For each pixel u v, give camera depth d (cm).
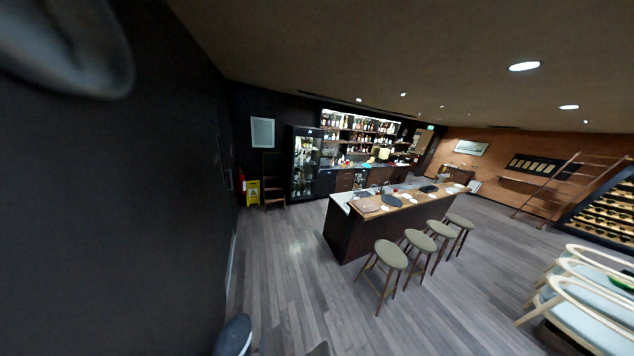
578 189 392.3
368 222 180.8
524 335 169.3
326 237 236.4
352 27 61.9
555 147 411.3
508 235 333.0
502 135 479.0
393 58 83.4
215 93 144.2
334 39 72.1
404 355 136.4
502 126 386.7
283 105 275.2
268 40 83.3
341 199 209.7
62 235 27.3
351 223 172.6
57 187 26.9
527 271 249.2
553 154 413.8
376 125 385.9
